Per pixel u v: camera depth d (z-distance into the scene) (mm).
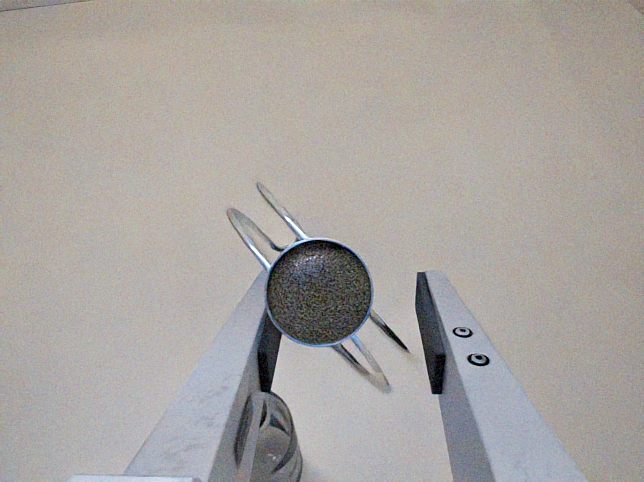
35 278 388
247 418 91
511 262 376
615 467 286
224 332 102
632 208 403
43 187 451
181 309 365
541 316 347
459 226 400
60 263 396
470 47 556
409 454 295
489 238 391
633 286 358
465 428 83
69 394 329
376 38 577
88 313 366
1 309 372
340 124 485
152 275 385
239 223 117
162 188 443
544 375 321
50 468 300
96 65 570
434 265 378
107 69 564
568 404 309
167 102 520
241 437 86
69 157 474
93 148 481
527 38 562
